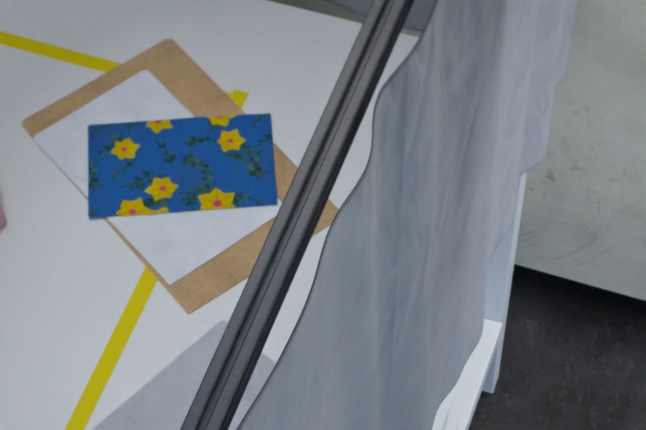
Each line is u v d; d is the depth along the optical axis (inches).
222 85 75.91
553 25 64.79
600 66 80.74
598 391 100.79
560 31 65.87
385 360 51.24
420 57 40.15
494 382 98.93
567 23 71.77
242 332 35.54
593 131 85.01
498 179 65.08
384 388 52.86
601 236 92.34
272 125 74.67
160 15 78.16
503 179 66.37
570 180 89.07
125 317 69.51
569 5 70.66
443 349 62.70
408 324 51.13
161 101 75.35
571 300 104.19
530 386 101.04
